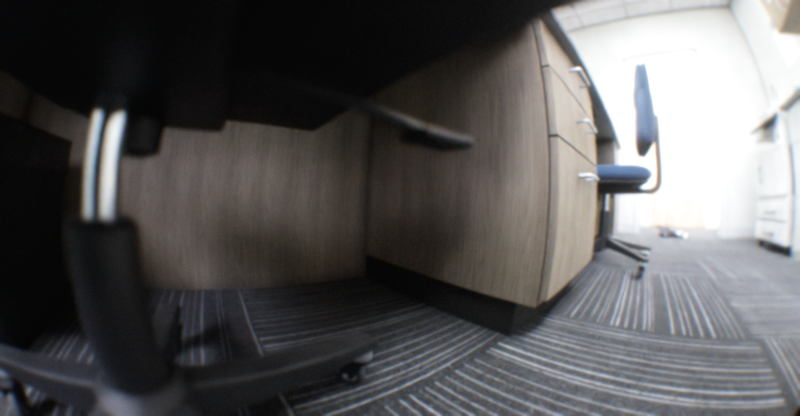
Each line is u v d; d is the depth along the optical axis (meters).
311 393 0.268
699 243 1.067
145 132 0.125
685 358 0.192
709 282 0.440
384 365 0.361
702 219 1.845
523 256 0.444
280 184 0.704
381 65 0.166
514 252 0.460
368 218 0.865
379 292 0.723
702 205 1.861
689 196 2.039
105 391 0.051
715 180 1.697
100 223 0.077
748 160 0.847
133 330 0.082
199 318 0.402
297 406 0.235
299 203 0.740
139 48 0.058
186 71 0.086
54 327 0.128
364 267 0.877
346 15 0.109
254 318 0.466
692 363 0.169
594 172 0.661
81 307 0.059
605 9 1.768
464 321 0.536
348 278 0.837
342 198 0.828
